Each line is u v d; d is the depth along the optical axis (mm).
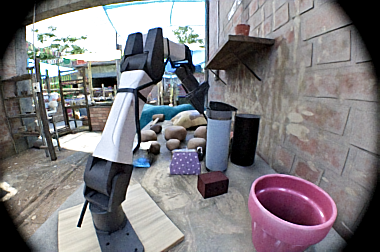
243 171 515
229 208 343
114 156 240
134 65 304
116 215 246
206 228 288
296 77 415
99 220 230
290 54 435
